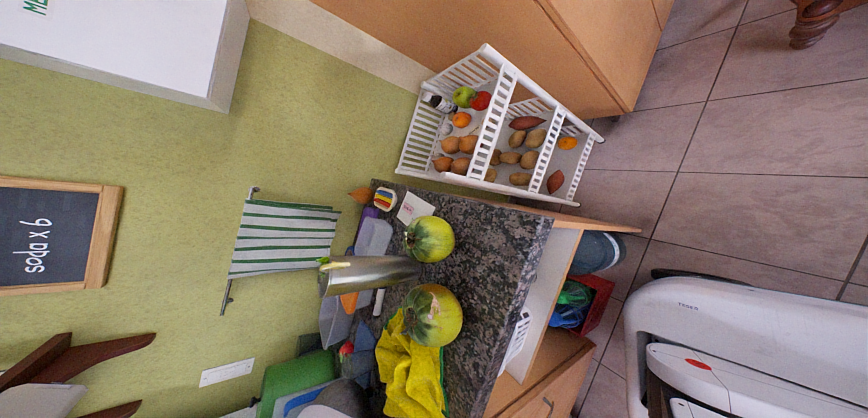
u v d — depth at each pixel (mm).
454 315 258
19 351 424
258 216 541
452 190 951
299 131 589
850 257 491
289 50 537
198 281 548
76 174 411
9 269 389
